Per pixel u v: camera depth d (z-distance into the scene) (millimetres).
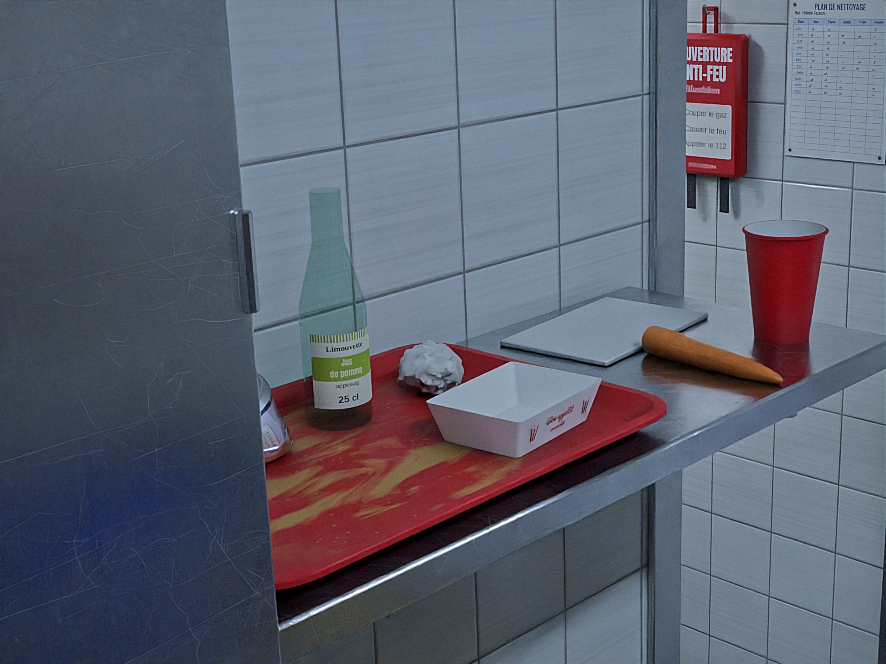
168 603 640
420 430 1120
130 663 630
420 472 1032
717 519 2894
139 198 589
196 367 627
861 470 2605
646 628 1725
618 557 1652
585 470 1030
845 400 2595
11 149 543
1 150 540
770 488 2773
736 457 2819
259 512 669
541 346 1326
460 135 1330
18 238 552
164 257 604
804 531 2736
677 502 1702
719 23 2609
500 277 1409
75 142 563
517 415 1143
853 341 1318
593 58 1452
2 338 555
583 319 1412
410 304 1323
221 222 622
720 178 2663
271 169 1174
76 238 571
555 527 990
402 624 1397
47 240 562
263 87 1152
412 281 1319
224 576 661
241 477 657
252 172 1160
